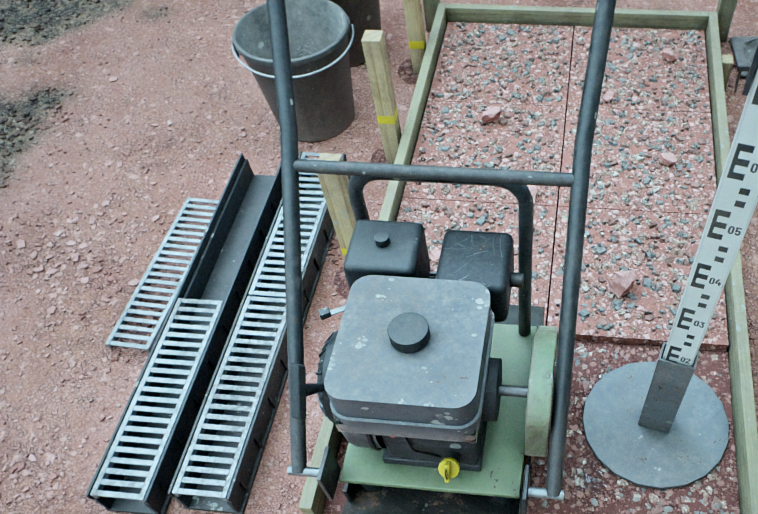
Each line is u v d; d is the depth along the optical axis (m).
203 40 2.186
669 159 1.706
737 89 1.971
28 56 2.173
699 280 0.976
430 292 0.972
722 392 1.400
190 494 1.274
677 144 1.770
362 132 1.923
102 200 1.814
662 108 1.846
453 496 1.286
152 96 2.040
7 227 1.773
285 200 1.013
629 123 1.814
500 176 0.974
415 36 1.949
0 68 2.141
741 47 2.051
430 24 2.145
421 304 0.961
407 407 0.883
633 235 1.608
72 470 1.401
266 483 1.369
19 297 1.648
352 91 1.897
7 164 1.901
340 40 1.701
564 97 1.884
